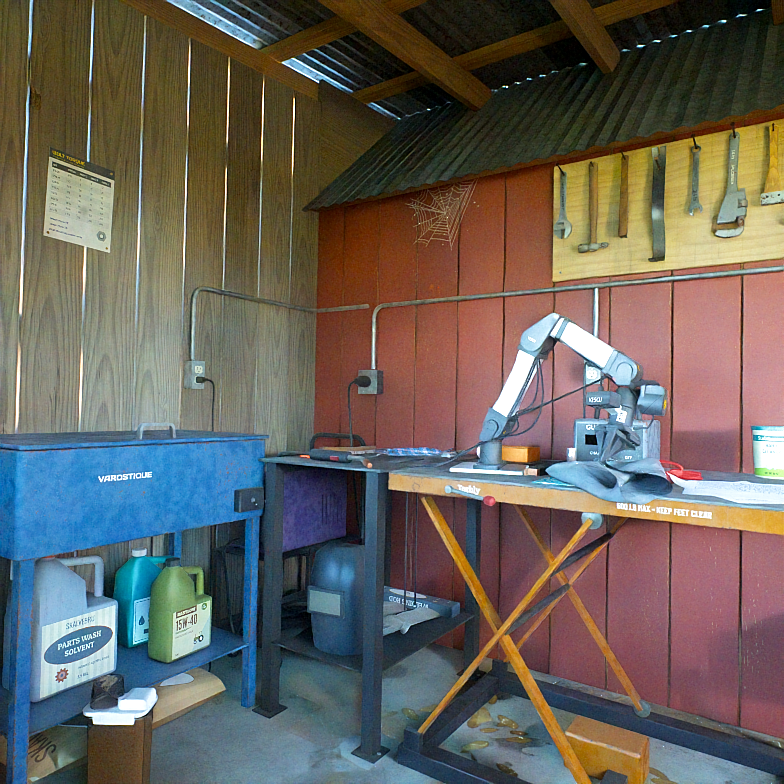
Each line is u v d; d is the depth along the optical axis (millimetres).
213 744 1734
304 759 1669
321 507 2396
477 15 2528
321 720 1877
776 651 1837
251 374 2581
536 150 2269
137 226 2140
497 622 1560
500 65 2964
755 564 1875
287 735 1788
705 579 1951
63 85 1926
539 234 2302
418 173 2607
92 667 1660
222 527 2456
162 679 1685
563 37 2623
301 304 2835
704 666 1945
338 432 2827
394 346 2663
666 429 2030
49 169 1889
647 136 1970
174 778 1574
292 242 2784
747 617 1882
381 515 1715
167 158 2240
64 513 1446
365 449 2106
